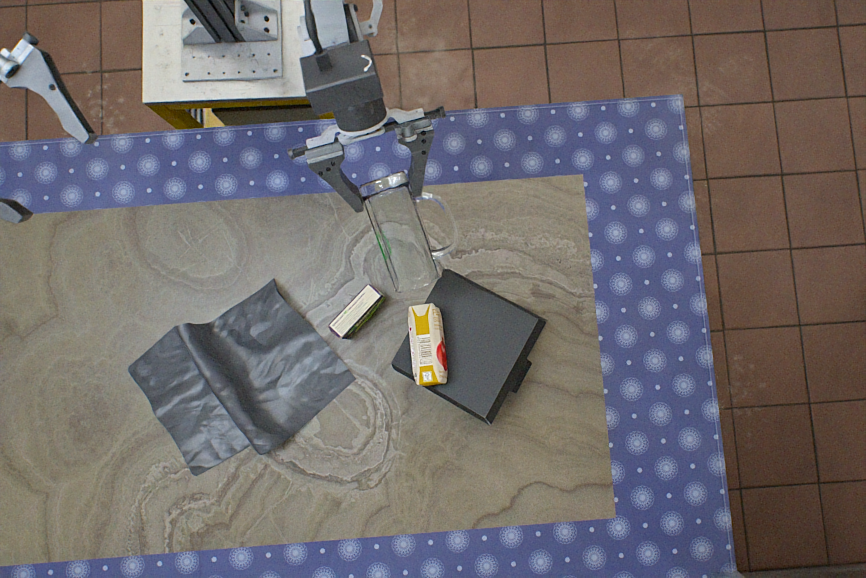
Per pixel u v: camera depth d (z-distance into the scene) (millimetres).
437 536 978
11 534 973
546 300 1011
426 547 976
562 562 975
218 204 1024
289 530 975
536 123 1042
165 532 974
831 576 1507
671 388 1001
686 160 1037
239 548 975
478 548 976
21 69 578
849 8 1844
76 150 1034
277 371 993
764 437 1723
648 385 1002
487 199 1027
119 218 1021
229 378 947
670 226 1027
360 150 1037
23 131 1798
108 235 1018
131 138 1037
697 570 975
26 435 987
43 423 989
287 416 981
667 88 1818
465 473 985
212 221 1021
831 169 1796
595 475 985
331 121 1041
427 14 1837
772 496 1708
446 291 927
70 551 971
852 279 1767
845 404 1733
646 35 1833
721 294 1761
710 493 986
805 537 1698
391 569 973
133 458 985
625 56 1827
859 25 1840
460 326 913
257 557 974
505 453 988
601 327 1010
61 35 1824
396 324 1007
